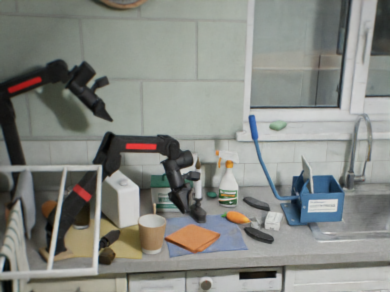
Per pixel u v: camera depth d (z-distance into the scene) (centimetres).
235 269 265.7
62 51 274.3
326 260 263.2
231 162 285.6
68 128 287.5
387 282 277.4
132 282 260.1
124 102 286.9
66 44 273.4
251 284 269.7
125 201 265.9
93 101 265.5
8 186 293.0
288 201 300.6
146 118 291.3
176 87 287.9
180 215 283.3
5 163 288.6
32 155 289.0
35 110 282.2
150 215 256.4
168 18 276.0
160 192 280.3
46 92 279.9
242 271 266.5
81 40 274.0
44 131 286.4
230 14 279.3
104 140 248.3
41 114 283.3
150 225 257.7
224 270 265.0
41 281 251.4
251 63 300.9
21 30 268.6
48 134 287.2
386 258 267.5
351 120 320.4
